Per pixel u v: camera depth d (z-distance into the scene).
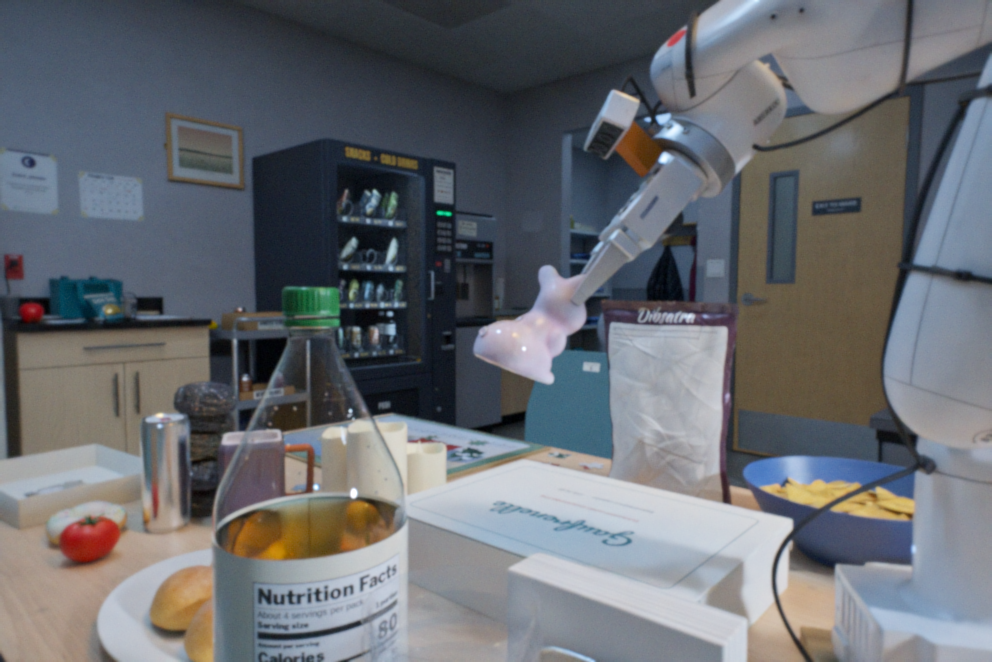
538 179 5.281
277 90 3.983
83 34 3.240
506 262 5.559
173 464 0.842
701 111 0.543
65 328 2.708
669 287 7.223
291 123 4.059
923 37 0.453
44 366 2.691
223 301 3.797
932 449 0.459
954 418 0.365
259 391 3.285
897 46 0.462
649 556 0.594
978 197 0.349
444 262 3.937
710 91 0.529
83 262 3.277
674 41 0.538
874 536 0.678
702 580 0.546
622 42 4.345
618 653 0.388
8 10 3.028
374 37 4.272
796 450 4.000
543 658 0.423
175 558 0.717
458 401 4.357
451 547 0.657
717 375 0.907
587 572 0.433
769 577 0.650
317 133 4.194
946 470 0.447
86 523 0.763
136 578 0.671
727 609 0.568
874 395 3.702
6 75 3.030
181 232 3.609
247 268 3.893
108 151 3.336
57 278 3.202
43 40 3.125
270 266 3.762
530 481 0.822
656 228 0.528
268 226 3.756
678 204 0.529
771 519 0.693
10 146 3.049
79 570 0.737
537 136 5.268
